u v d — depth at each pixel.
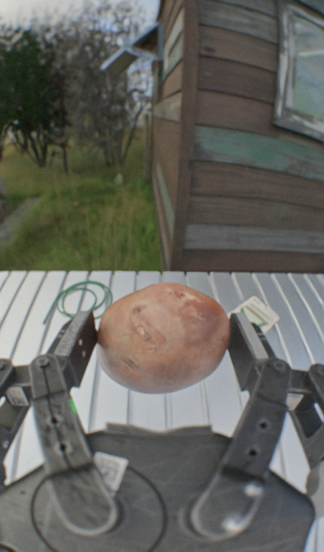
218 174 0.774
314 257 1.069
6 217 2.588
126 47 0.894
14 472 0.203
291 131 0.620
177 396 0.314
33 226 2.116
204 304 0.092
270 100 0.544
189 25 0.360
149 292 0.099
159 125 1.509
